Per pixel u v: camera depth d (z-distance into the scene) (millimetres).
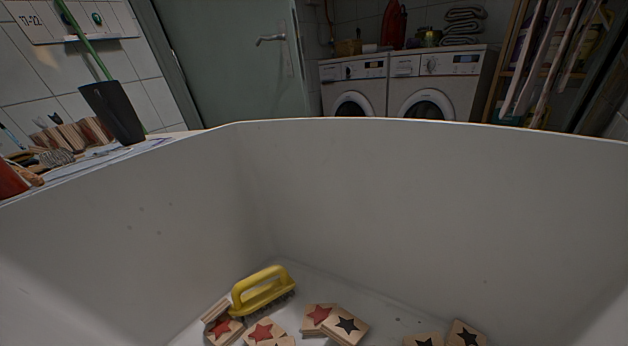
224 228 468
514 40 1137
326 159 342
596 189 192
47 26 676
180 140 335
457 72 1097
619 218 195
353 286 522
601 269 229
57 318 257
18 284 245
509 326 358
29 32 655
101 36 766
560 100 1236
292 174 399
